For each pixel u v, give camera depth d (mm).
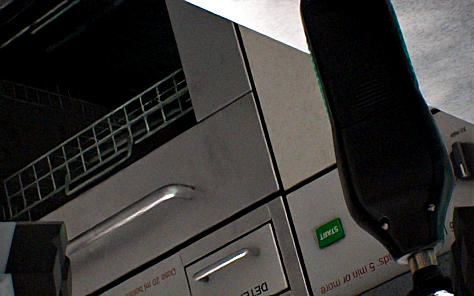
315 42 551
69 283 251
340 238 1429
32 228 243
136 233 1597
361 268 1414
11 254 236
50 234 241
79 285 1640
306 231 1459
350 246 1424
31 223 244
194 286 1536
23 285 234
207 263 1529
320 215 1451
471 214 240
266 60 1516
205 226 1539
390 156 531
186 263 1549
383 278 1397
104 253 1623
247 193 1510
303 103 1480
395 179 528
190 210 1554
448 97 774
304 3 558
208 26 1570
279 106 1498
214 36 1563
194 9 1585
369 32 546
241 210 1514
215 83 1554
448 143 1371
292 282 1462
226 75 1546
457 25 672
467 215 240
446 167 527
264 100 1511
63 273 248
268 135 1515
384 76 539
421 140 529
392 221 527
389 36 543
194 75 1574
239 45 1542
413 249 523
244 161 1518
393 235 527
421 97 538
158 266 1572
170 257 1563
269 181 1495
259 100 1515
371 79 541
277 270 1472
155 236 1580
